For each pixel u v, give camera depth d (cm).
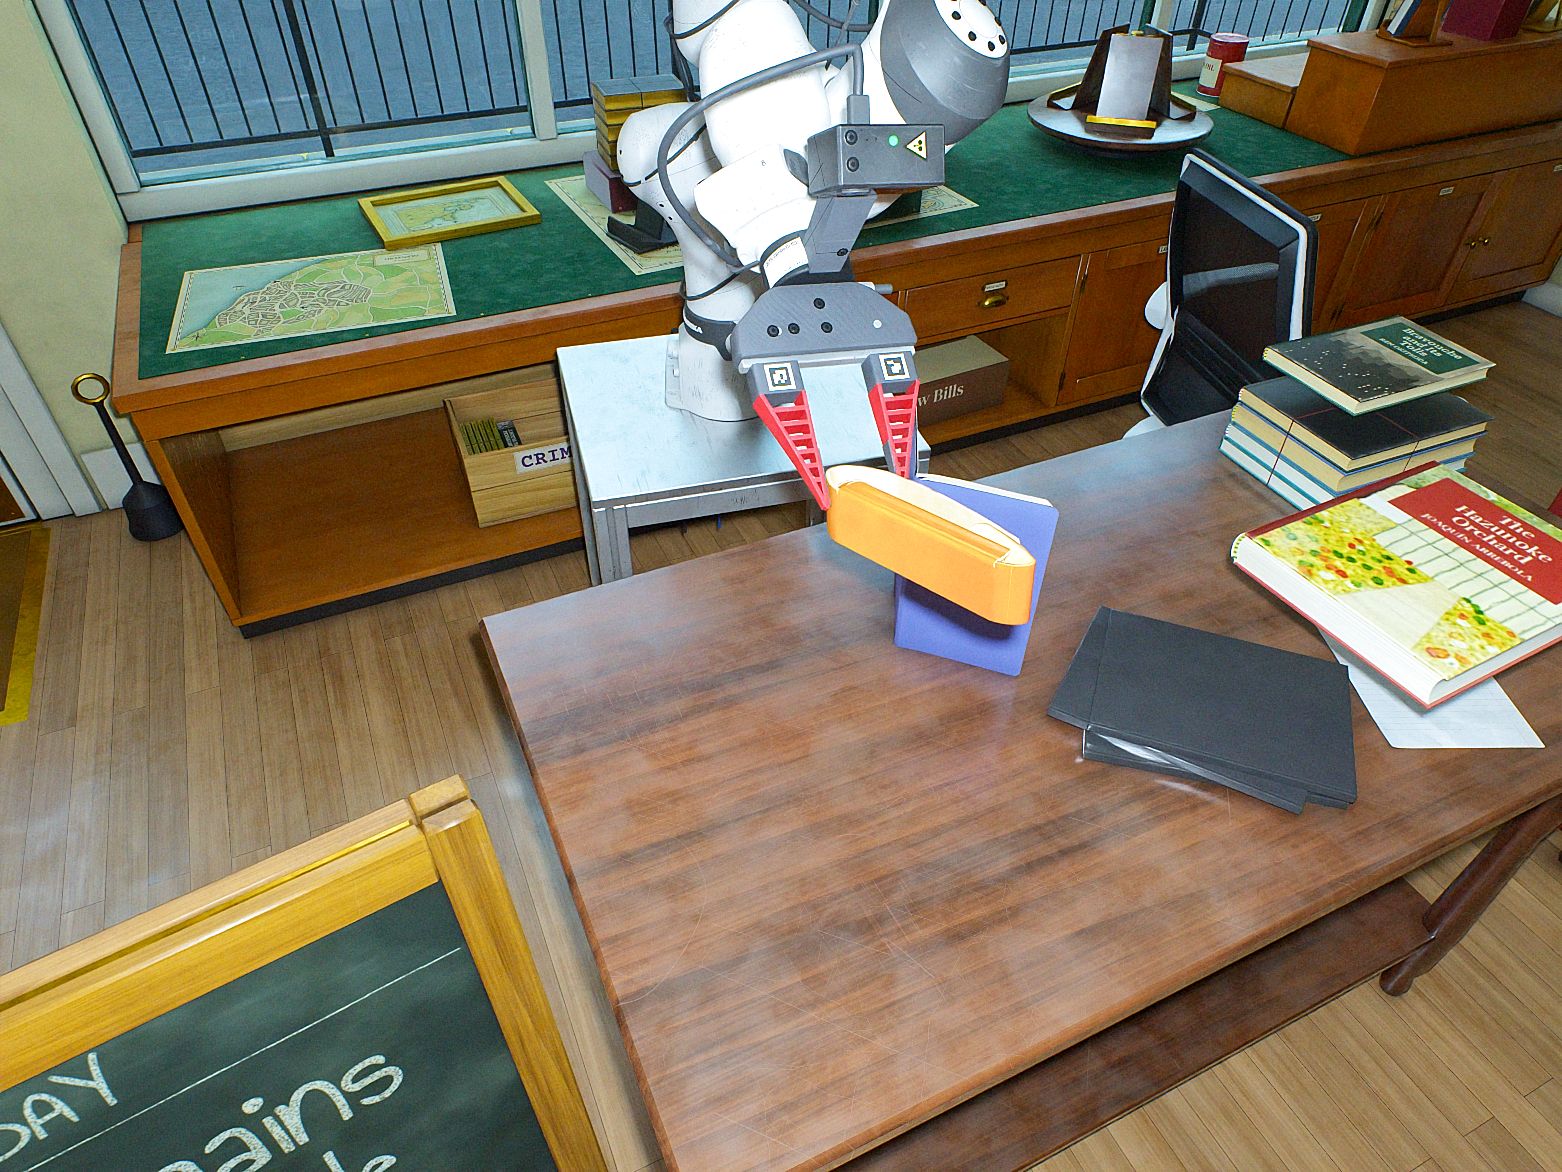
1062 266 238.7
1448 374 116.0
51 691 198.9
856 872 82.9
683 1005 74.2
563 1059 92.6
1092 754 91.6
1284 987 136.9
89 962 68.1
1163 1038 131.4
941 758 92.0
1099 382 269.5
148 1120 72.7
